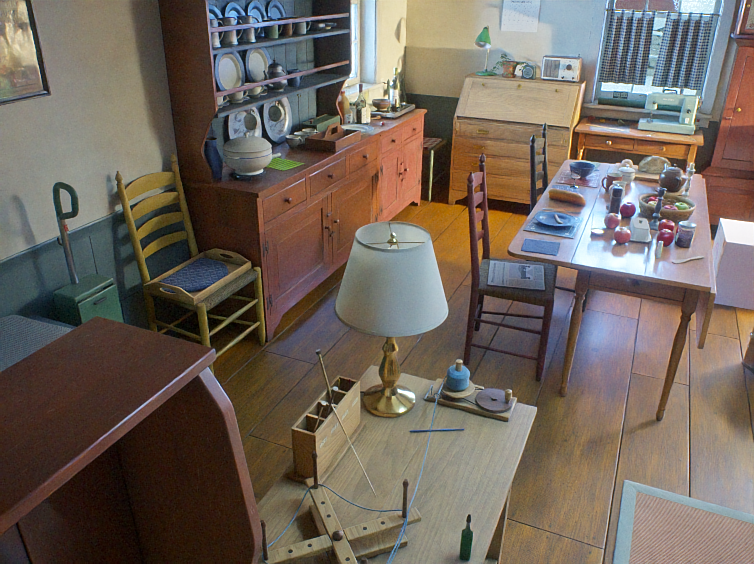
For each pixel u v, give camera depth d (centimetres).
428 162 602.8
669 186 344.7
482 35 505.4
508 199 530.1
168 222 315.6
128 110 284.3
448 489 150.2
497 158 519.8
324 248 386.9
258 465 258.9
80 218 271.1
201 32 284.7
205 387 83.9
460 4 533.1
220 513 94.2
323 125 411.5
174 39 292.1
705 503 241.1
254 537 93.6
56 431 68.6
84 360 81.2
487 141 517.4
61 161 256.6
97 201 278.0
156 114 300.9
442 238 483.4
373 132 423.1
